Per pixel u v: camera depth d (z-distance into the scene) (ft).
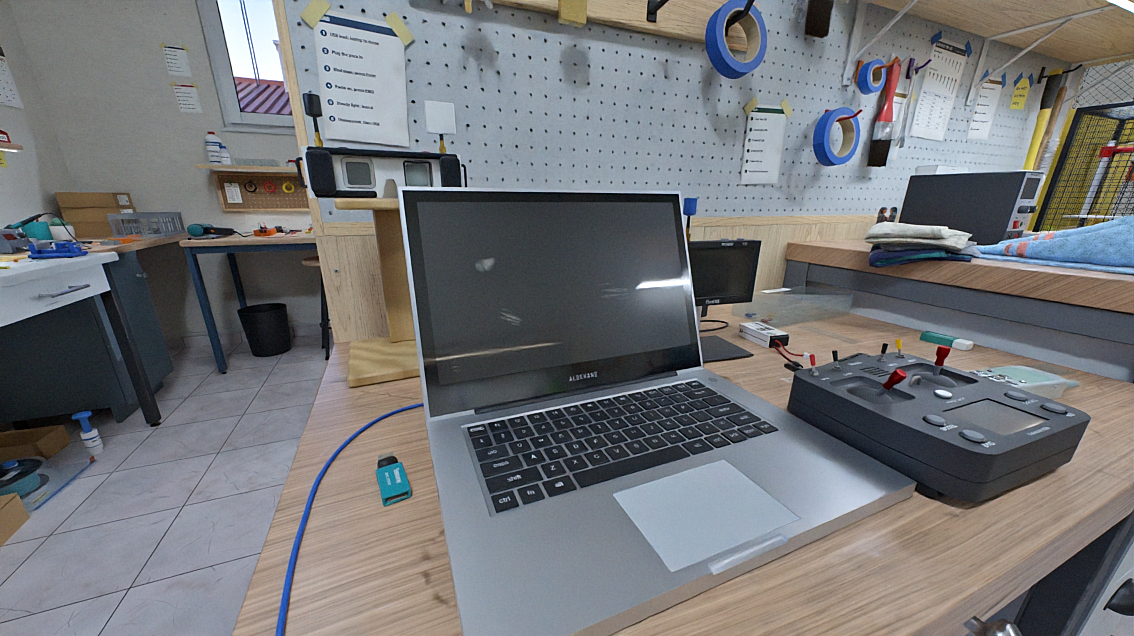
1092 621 2.157
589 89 2.136
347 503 0.954
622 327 1.488
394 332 1.847
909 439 0.997
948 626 0.749
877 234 2.307
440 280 1.256
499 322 1.317
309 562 0.800
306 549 0.829
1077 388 1.570
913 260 2.256
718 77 2.414
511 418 1.237
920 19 2.916
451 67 1.861
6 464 4.425
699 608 0.715
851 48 2.721
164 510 4.143
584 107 2.153
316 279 9.193
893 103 3.049
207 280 8.418
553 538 0.802
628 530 0.823
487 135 2.006
